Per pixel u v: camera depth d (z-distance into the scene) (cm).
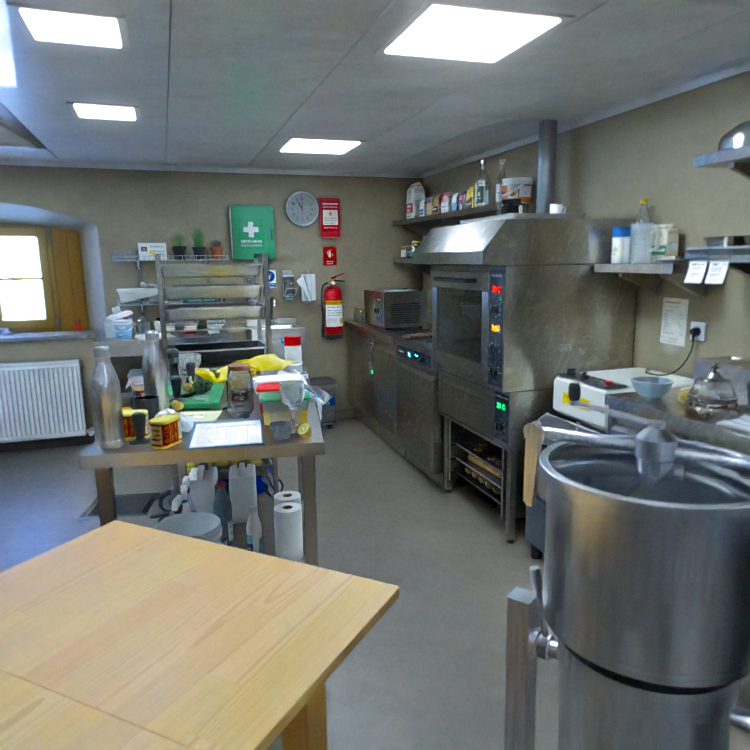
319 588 133.9
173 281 515.3
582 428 279.9
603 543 116.6
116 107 310.9
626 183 321.6
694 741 122.0
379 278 569.4
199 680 105.6
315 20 202.7
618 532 114.3
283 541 264.5
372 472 436.2
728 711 123.1
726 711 122.6
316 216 538.7
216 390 262.4
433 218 475.9
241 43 223.2
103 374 183.7
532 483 144.1
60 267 516.0
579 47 233.8
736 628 114.3
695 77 275.9
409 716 204.9
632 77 275.0
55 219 494.5
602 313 314.7
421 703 210.6
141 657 112.1
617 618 117.1
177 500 264.6
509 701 155.2
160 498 368.8
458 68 255.9
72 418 500.8
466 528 344.2
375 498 388.9
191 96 293.7
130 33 213.2
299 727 116.9
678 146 288.8
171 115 331.4
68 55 235.6
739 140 227.1
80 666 110.1
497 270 301.0
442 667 228.7
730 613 113.2
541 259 298.9
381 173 553.0
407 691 216.5
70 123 349.6
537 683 219.8
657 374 291.7
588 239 304.9
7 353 487.4
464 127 371.3
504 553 314.8
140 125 355.2
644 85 288.5
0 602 131.4
